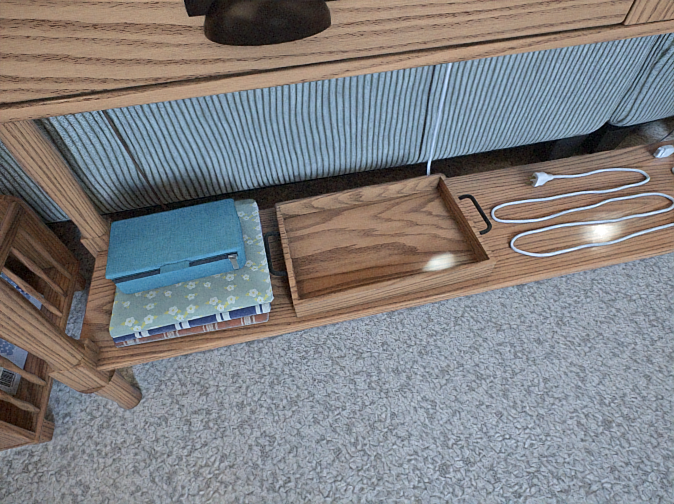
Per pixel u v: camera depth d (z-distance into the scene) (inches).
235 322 23.76
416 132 33.02
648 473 24.78
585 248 27.48
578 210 29.62
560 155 41.71
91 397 28.51
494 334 30.84
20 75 9.96
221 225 23.23
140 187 31.41
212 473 25.32
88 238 27.28
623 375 28.62
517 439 26.15
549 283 33.63
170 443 26.48
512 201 30.46
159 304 22.47
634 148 34.06
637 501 23.88
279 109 28.71
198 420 27.36
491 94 31.59
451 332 31.03
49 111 10.88
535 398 27.76
